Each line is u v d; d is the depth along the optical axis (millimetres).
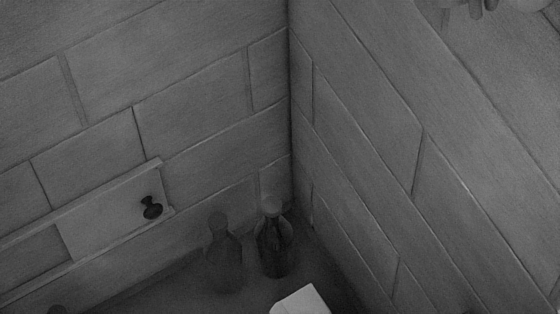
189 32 1550
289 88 1840
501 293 1399
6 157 1553
